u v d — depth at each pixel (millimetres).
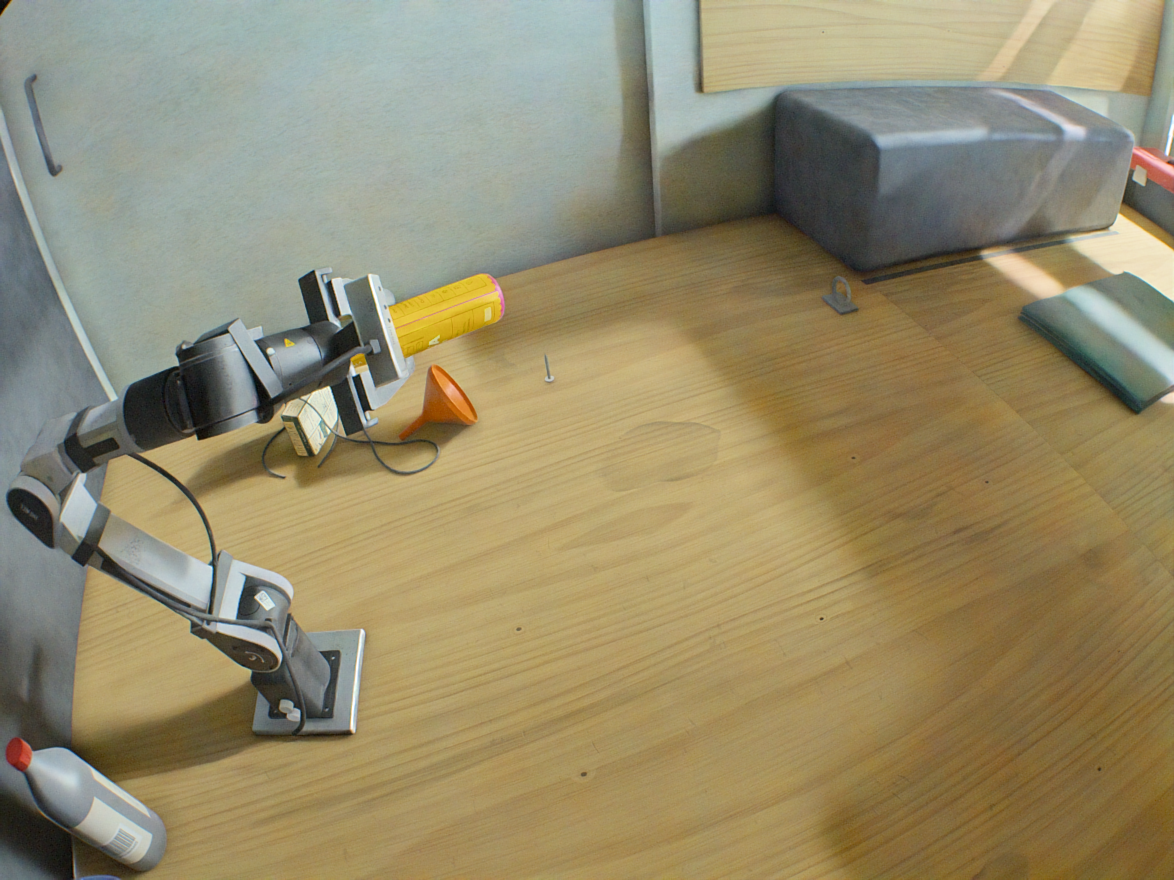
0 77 642
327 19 931
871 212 1224
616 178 1390
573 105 1243
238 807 651
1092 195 1423
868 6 1234
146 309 1110
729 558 881
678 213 1454
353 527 941
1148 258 1451
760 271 1352
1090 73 1548
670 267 1373
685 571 870
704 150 1372
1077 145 1292
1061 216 1430
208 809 645
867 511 922
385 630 823
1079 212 1445
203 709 737
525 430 1059
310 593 863
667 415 1067
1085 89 1600
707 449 1014
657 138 1316
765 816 654
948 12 1295
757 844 634
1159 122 1716
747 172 1446
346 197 1178
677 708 745
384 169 1176
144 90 842
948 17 1305
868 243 1272
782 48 1251
